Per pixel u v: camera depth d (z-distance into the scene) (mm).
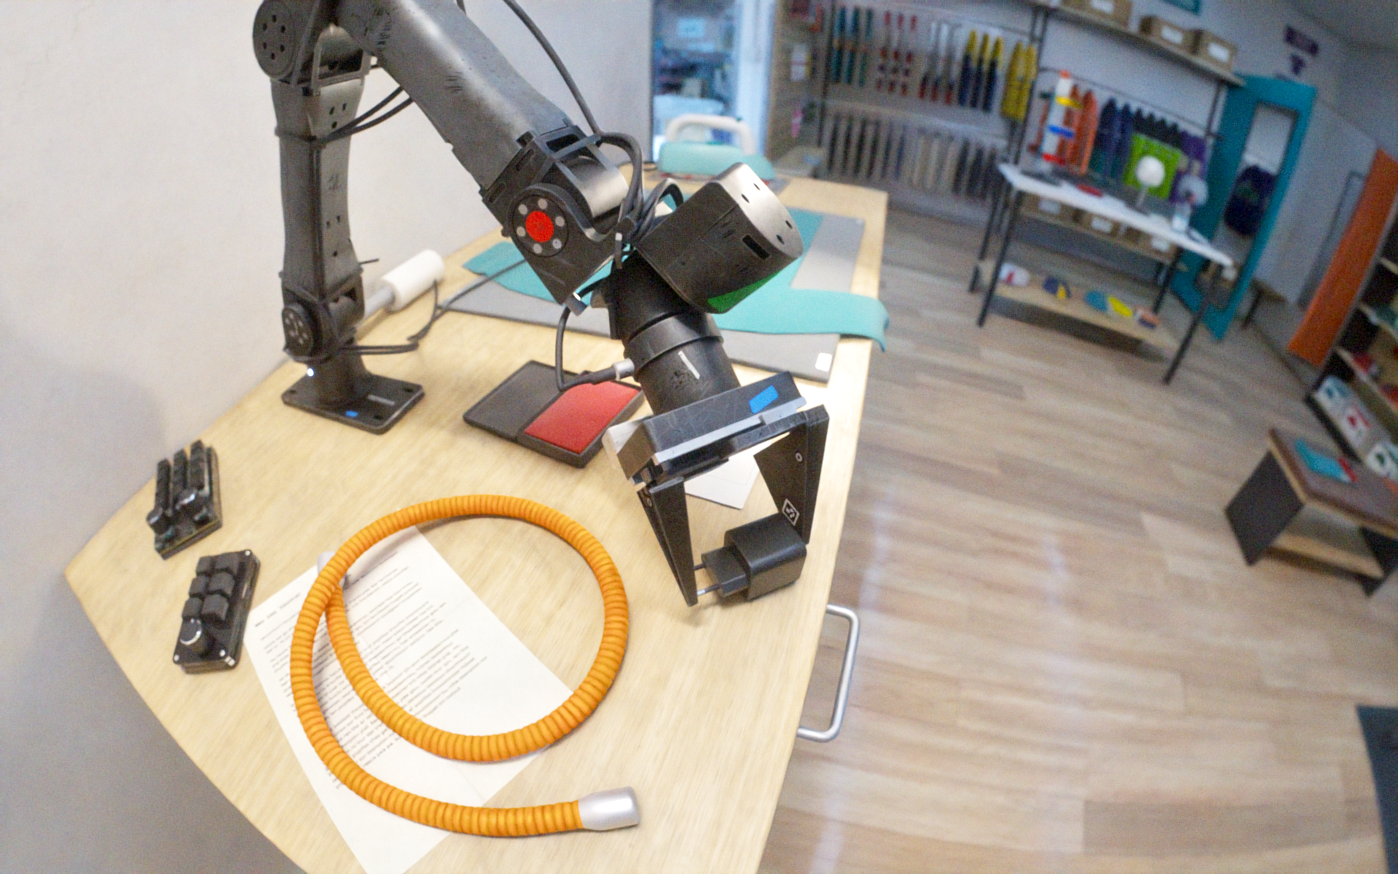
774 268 273
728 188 248
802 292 695
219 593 292
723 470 447
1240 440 2013
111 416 343
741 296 291
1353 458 1880
